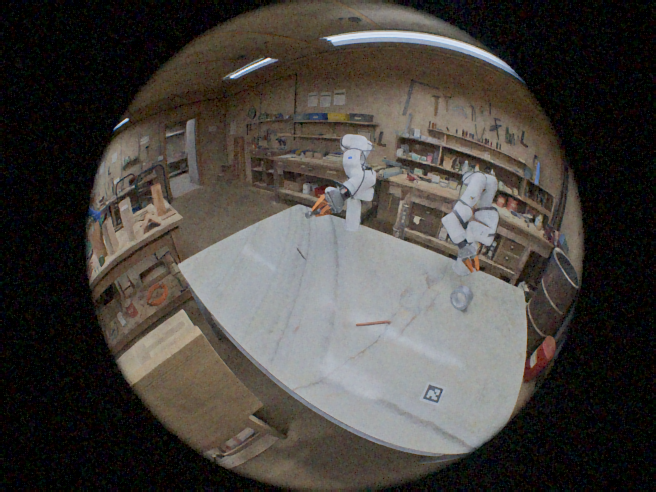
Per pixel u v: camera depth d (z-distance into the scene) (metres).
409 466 0.564
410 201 2.379
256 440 0.666
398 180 2.325
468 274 1.073
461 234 0.815
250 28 1.057
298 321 0.806
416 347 0.705
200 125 4.084
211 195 4.241
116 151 1.982
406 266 1.138
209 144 4.613
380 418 0.470
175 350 0.196
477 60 1.190
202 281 0.939
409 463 0.594
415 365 0.637
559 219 1.438
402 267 1.130
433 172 2.497
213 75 2.629
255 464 0.554
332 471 0.601
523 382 0.844
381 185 3.153
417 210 2.408
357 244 1.306
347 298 0.928
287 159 3.151
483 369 0.562
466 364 0.604
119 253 0.872
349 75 2.512
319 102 3.039
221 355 1.300
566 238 1.165
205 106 3.888
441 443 0.330
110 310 0.926
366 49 2.081
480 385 0.502
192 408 0.219
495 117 1.649
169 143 5.941
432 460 0.468
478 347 0.661
